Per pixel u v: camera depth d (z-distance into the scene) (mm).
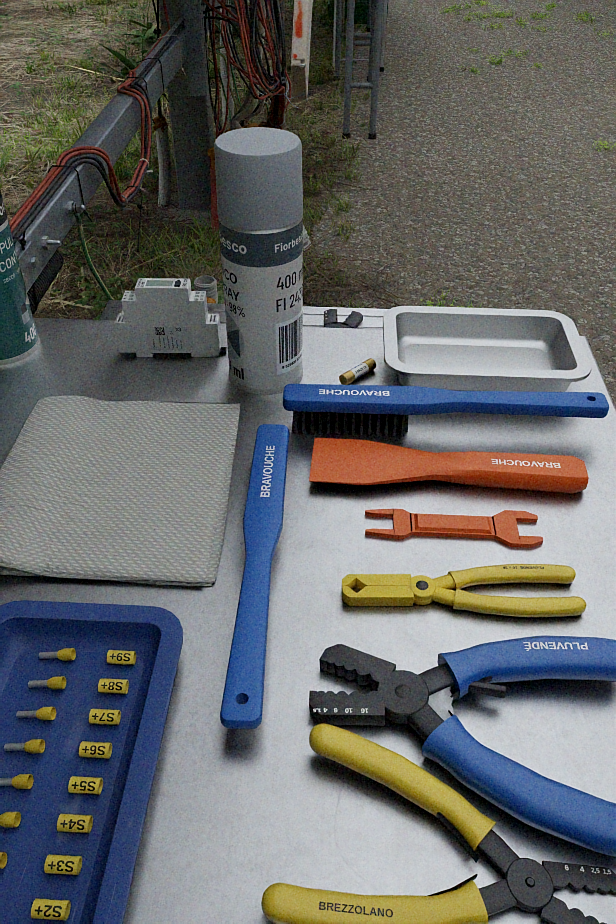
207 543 516
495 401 591
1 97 3656
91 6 5230
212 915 348
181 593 489
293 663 450
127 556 505
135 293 654
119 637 453
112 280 1973
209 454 585
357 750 389
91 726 415
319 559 512
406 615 477
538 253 2438
